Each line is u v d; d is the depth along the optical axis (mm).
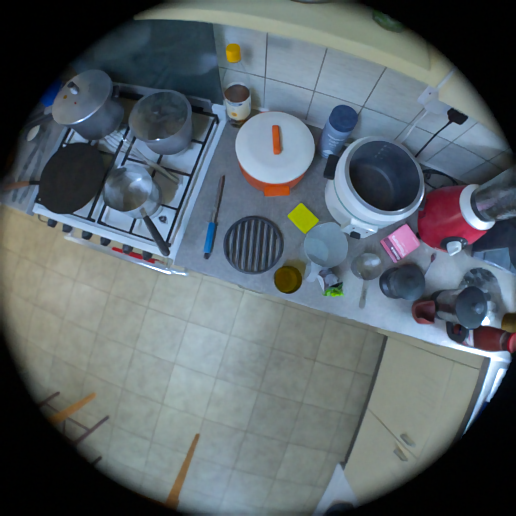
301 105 718
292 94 684
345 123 606
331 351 1567
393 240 711
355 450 1308
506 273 734
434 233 663
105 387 1498
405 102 575
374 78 541
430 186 764
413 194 600
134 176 704
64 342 1528
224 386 1523
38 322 1539
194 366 1535
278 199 747
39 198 750
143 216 623
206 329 1568
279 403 1516
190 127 702
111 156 781
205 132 799
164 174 733
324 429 1498
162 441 1461
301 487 1436
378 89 568
